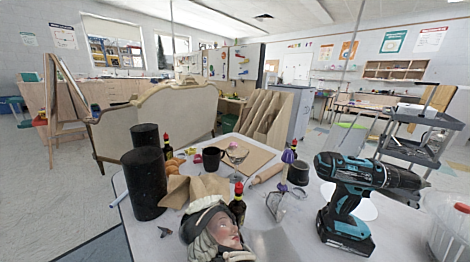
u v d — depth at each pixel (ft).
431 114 4.218
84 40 13.318
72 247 3.054
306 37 18.477
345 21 15.184
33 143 7.001
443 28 11.555
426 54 12.364
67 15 12.291
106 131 4.171
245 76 8.031
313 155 7.117
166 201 1.426
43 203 3.994
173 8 14.008
